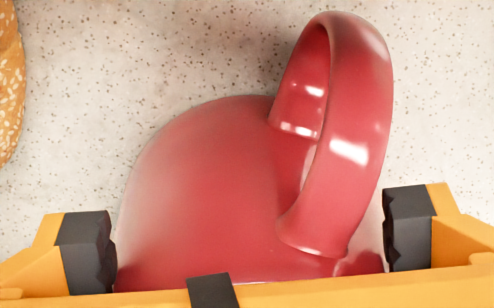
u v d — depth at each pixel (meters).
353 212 0.176
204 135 0.233
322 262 0.177
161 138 0.249
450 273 0.143
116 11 0.243
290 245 0.180
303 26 0.246
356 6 0.244
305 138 0.232
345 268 0.179
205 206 0.197
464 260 0.171
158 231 0.198
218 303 0.136
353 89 0.176
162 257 0.186
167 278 0.177
